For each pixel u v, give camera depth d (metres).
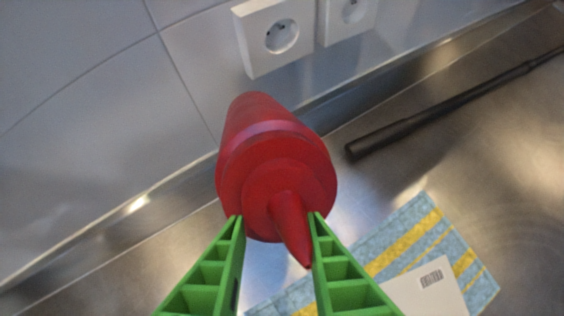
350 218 0.407
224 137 0.127
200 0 0.193
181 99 0.263
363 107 0.486
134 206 0.326
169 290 0.358
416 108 0.510
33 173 0.198
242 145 0.101
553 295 0.297
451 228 0.381
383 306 0.052
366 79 0.420
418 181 0.431
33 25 0.120
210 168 0.356
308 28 0.263
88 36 0.156
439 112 0.472
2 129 0.148
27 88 0.146
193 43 0.222
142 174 0.310
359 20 0.295
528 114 0.494
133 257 0.383
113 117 0.225
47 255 0.286
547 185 0.403
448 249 0.365
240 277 0.079
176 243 0.396
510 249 0.353
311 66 0.344
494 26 0.578
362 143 0.440
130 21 0.170
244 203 0.090
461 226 0.385
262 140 0.095
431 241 0.374
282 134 0.099
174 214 0.392
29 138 0.174
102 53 0.174
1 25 0.103
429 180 0.431
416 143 0.469
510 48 0.621
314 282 0.074
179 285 0.059
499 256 0.351
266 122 0.108
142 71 0.211
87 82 0.182
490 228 0.377
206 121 0.311
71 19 0.138
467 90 0.501
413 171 0.441
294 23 0.256
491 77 0.556
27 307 0.316
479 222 0.385
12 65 0.126
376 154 0.462
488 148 0.455
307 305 0.341
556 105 0.507
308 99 0.400
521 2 0.605
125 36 0.177
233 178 0.096
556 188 0.397
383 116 0.503
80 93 0.184
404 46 0.436
